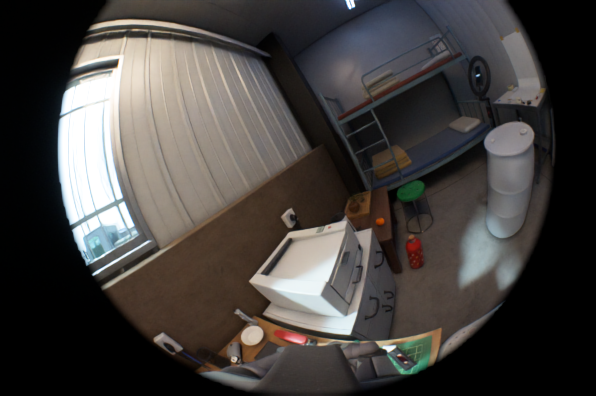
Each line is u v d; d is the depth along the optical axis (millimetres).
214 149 813
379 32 1928
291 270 466
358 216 1244
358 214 1240
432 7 1159
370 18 1900
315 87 2605
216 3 833
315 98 1818
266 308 441
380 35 1939
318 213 1156
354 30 2078
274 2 1190
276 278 418
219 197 706
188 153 661
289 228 845
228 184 803
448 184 1376
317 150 1649
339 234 556
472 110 1547
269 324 313
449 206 1092
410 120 2114
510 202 269
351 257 492
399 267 833
